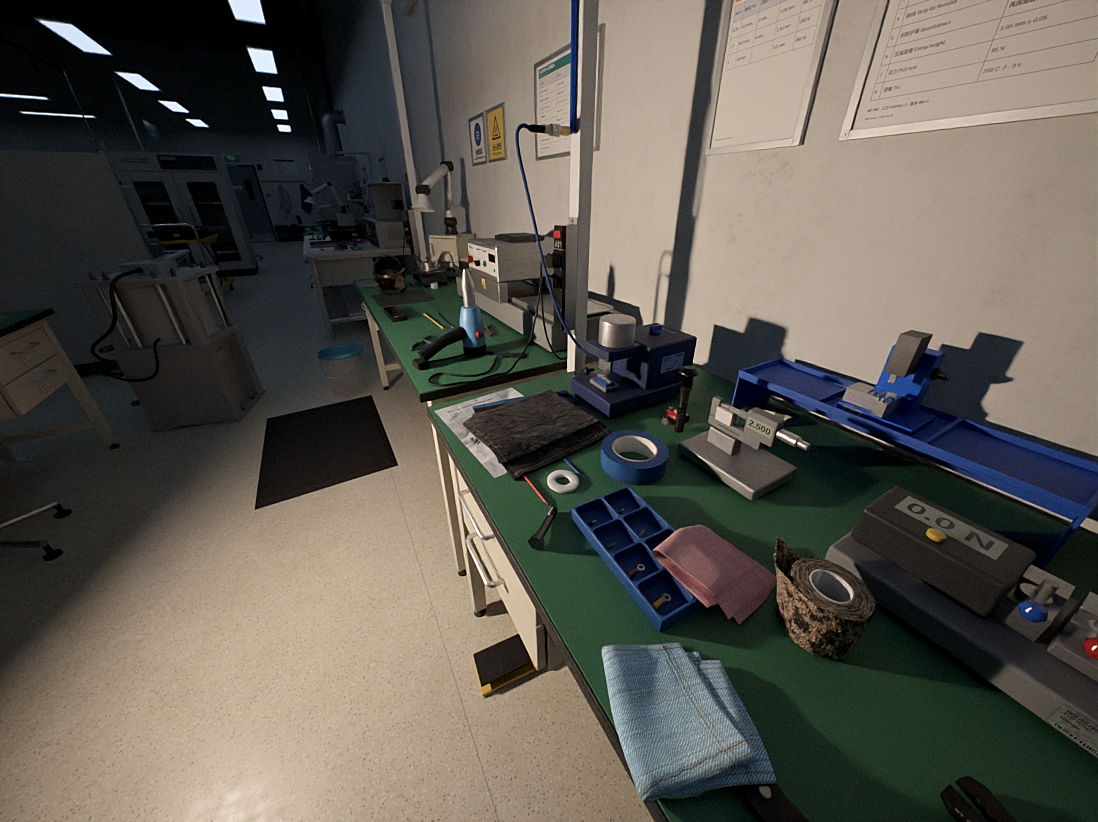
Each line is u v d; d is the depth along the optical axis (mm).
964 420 633
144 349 2035
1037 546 540
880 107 662
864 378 779
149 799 856
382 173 4786
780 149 818
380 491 1752
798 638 419
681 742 335
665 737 340
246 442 2115
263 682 1062
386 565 1398
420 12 2453
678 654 410
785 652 417
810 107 753
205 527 1567
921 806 312
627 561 519
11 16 5530
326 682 1060
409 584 1328
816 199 781
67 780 885
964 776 327
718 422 701
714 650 420
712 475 683
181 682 1063
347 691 1040
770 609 461
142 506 1678
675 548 499
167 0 5881
